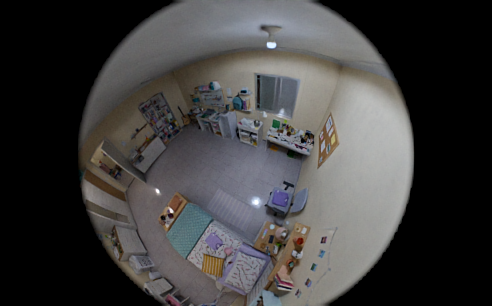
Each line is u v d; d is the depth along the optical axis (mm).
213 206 2202
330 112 1337
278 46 1093
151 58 365
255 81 2054
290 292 308
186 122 4220
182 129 4163
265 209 2107
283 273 535
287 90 1901
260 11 152
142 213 1921
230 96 2678
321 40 334
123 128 1872
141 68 432
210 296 788
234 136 3577
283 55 1275
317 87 1413
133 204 2049
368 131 411
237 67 1882
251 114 2842
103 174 1315
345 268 158
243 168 2809
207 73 2320
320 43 410
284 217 1946
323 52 708
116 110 1410
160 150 3309
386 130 225
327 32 183
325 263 311
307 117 2018
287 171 2647
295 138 2343
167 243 1531
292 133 2332
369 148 386
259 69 1727
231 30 378
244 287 735
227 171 2782
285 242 1151
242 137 3291
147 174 2831
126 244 788
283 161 2852
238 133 3318
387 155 213
